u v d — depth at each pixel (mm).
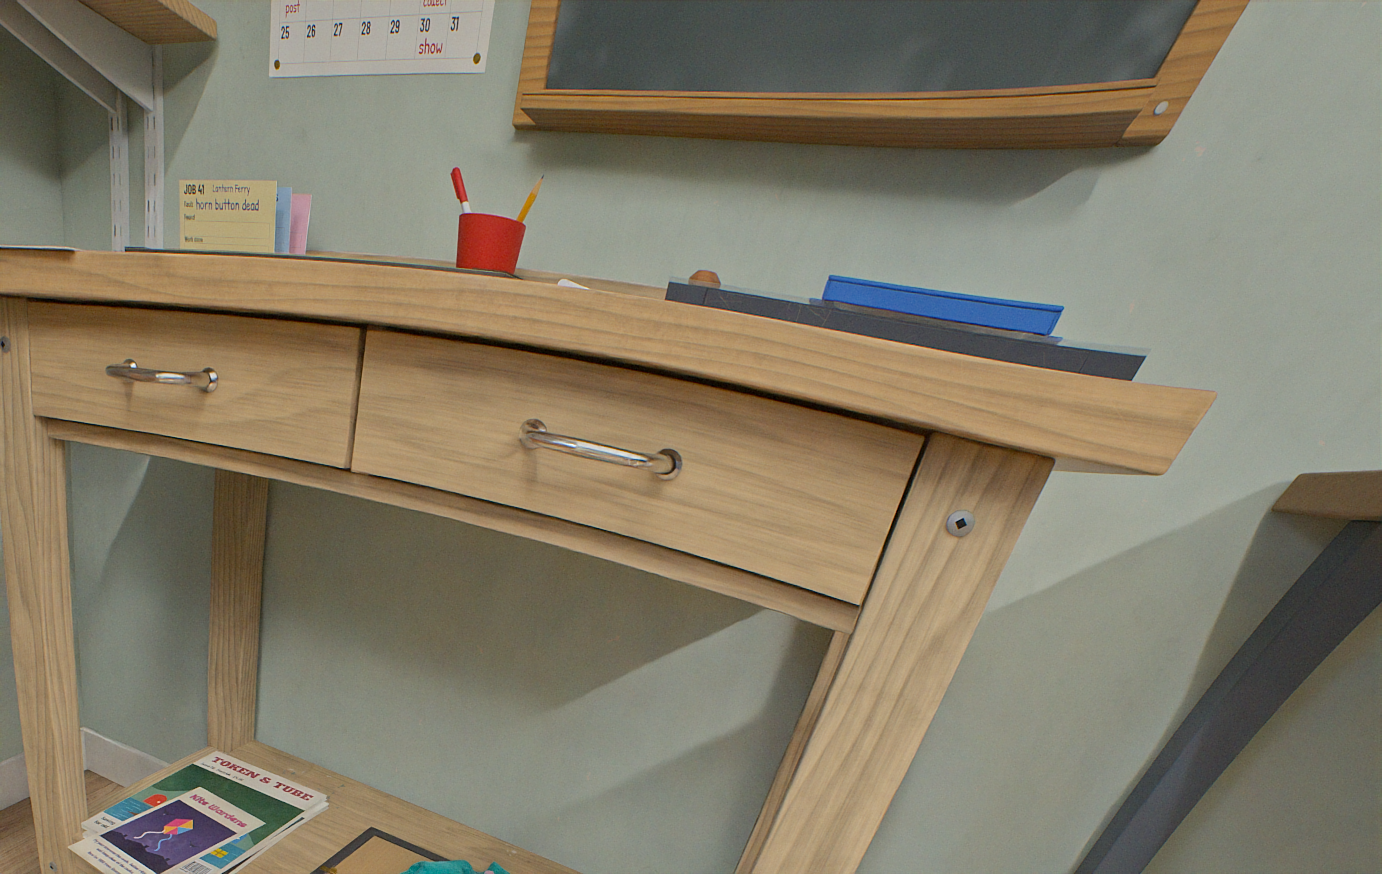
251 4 817
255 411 609
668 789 1028
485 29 724
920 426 398
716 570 517
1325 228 542
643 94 642
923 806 870
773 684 900
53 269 592
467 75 751
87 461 1259
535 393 502
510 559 992
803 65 622
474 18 725
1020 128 558
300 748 1311
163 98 914
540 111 689
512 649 1049
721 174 690
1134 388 328
